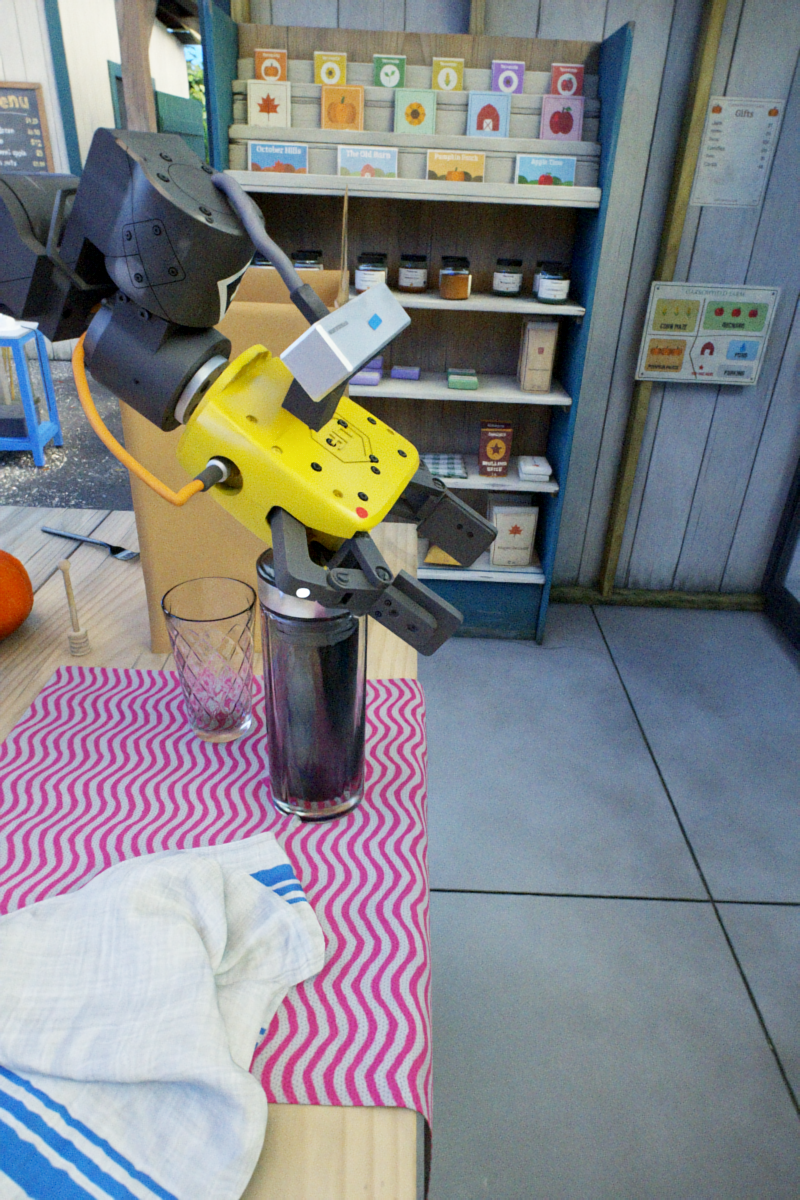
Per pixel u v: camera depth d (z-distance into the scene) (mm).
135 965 461
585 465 2707
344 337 326
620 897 1694
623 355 2522
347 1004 478
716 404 2597
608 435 2653
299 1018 469
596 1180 1203
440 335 2406
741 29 2099
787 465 2697
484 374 2454
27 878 552
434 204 2228
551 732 2197
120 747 682
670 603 2884
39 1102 406
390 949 511
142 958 462
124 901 483
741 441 2657
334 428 392
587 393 2584
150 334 360
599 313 2460
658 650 2620
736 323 2391
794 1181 1214
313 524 360
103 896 490
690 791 2003
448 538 451
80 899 498
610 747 2148
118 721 714
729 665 2554
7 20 5117
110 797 627
